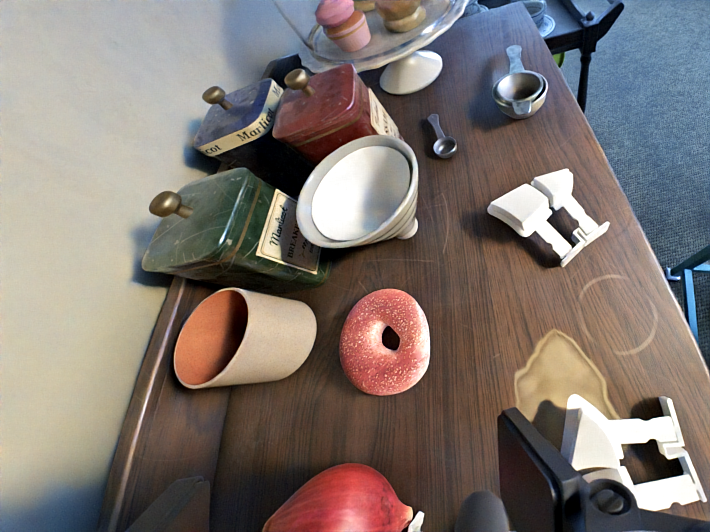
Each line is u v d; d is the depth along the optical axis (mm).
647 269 244
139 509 170
